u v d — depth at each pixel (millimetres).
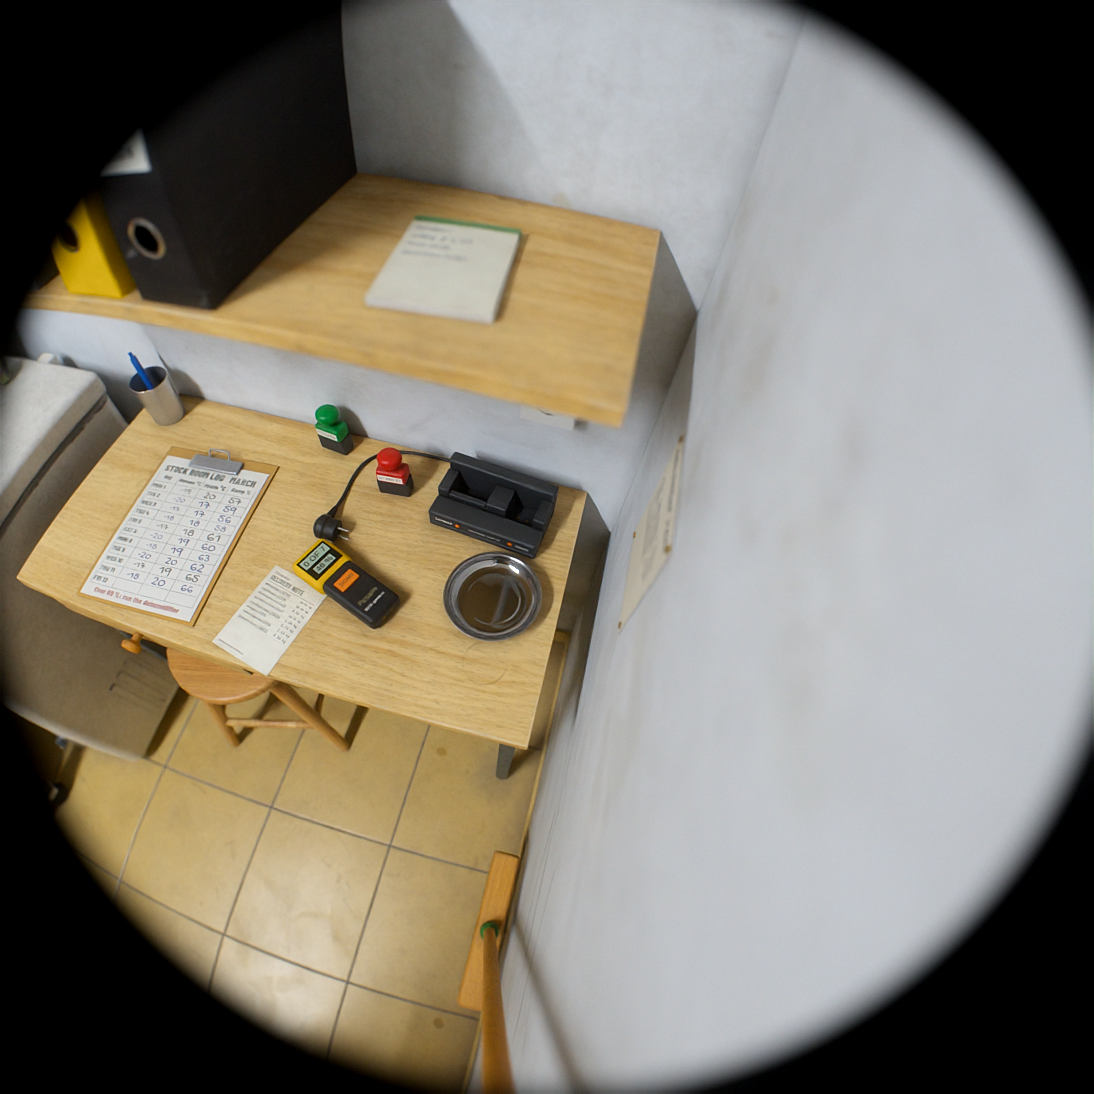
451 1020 1014
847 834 122
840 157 232
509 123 471
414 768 1319
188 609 714
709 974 165
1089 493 77
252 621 724
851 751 131
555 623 782
